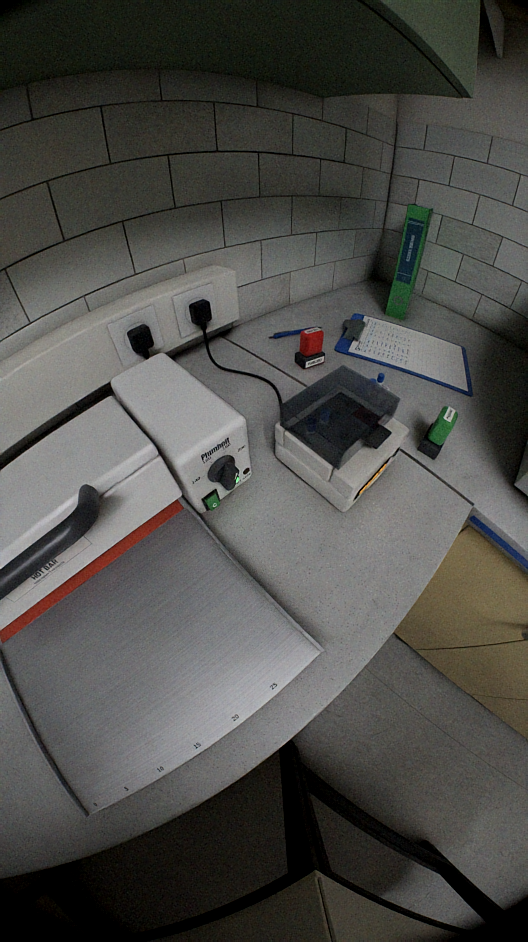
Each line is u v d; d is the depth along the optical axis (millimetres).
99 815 119
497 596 403
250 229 497
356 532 339
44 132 158
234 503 367
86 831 100
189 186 357
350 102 355
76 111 161
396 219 709
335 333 632
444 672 753
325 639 263
